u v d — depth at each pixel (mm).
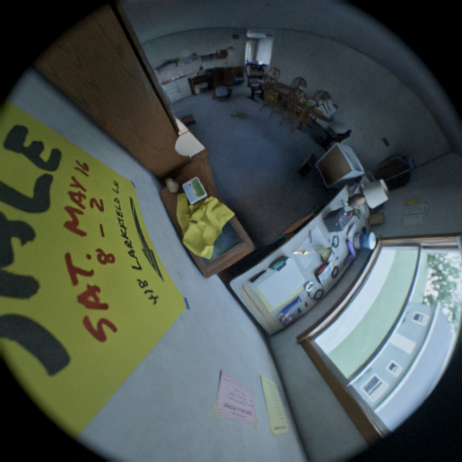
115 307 112
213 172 1729
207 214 624
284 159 1718
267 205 1657
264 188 1680
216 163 1742
